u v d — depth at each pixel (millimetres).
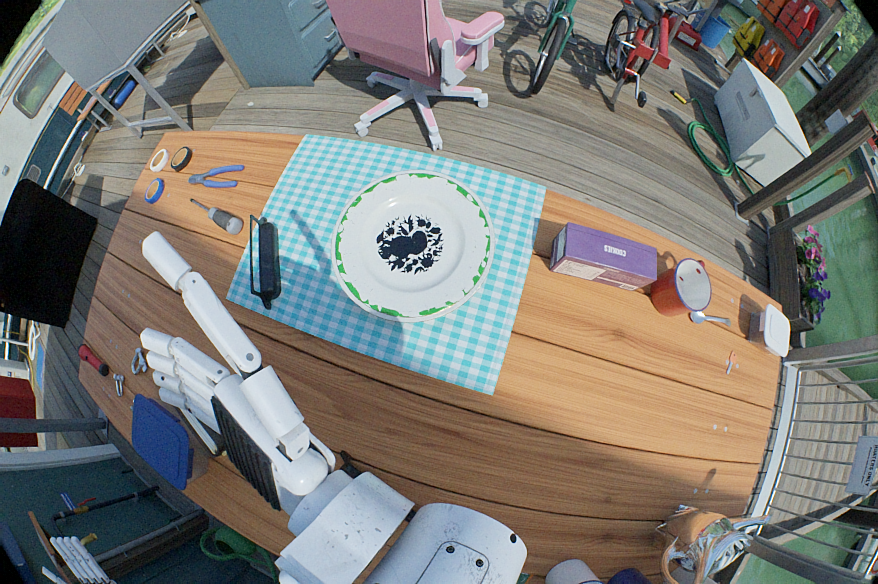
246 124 1472
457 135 1413
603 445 433
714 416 434
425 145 1403
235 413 141
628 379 452
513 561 127
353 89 1495
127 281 486
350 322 469
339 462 428
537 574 387
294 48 1195
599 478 421
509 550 130
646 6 874
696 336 464
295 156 532
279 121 1459
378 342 464
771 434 1095
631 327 468
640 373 454
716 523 292
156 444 344
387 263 479
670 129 1473
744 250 1317
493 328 468
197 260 493
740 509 385
